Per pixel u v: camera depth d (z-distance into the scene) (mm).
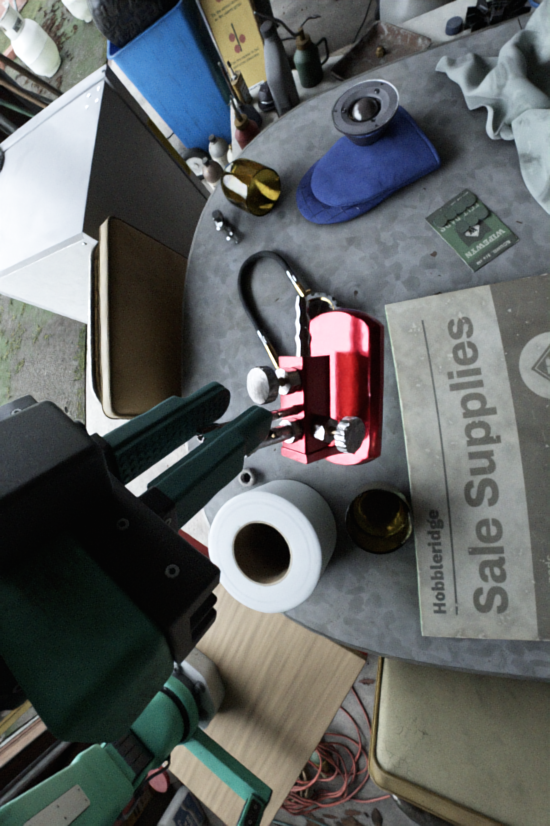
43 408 84
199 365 541
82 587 68
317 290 469
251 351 505
